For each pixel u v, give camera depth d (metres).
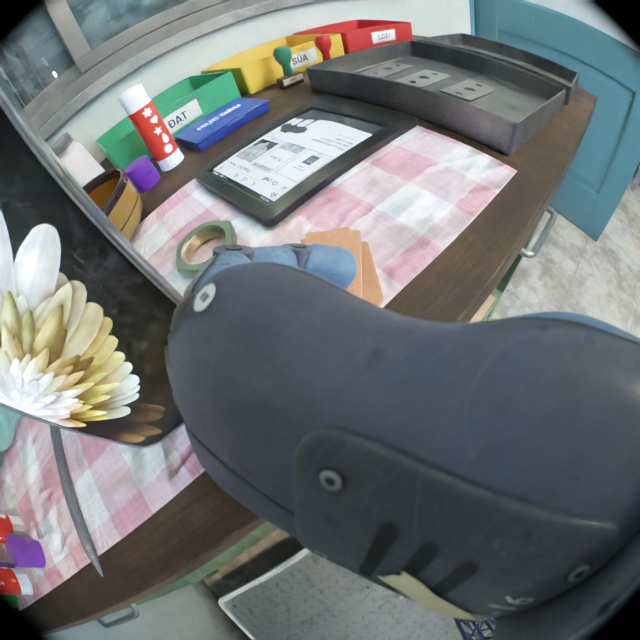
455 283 0.145
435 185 0.180
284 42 0.418
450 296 0.143
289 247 0.095
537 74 0.224
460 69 0.288
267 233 0.186
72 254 0.054
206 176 0.222
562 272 0.990
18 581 0.071
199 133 0.274
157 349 0.093
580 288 0.937
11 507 0.120
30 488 0.132
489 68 0.259
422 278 0.151
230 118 0.275
